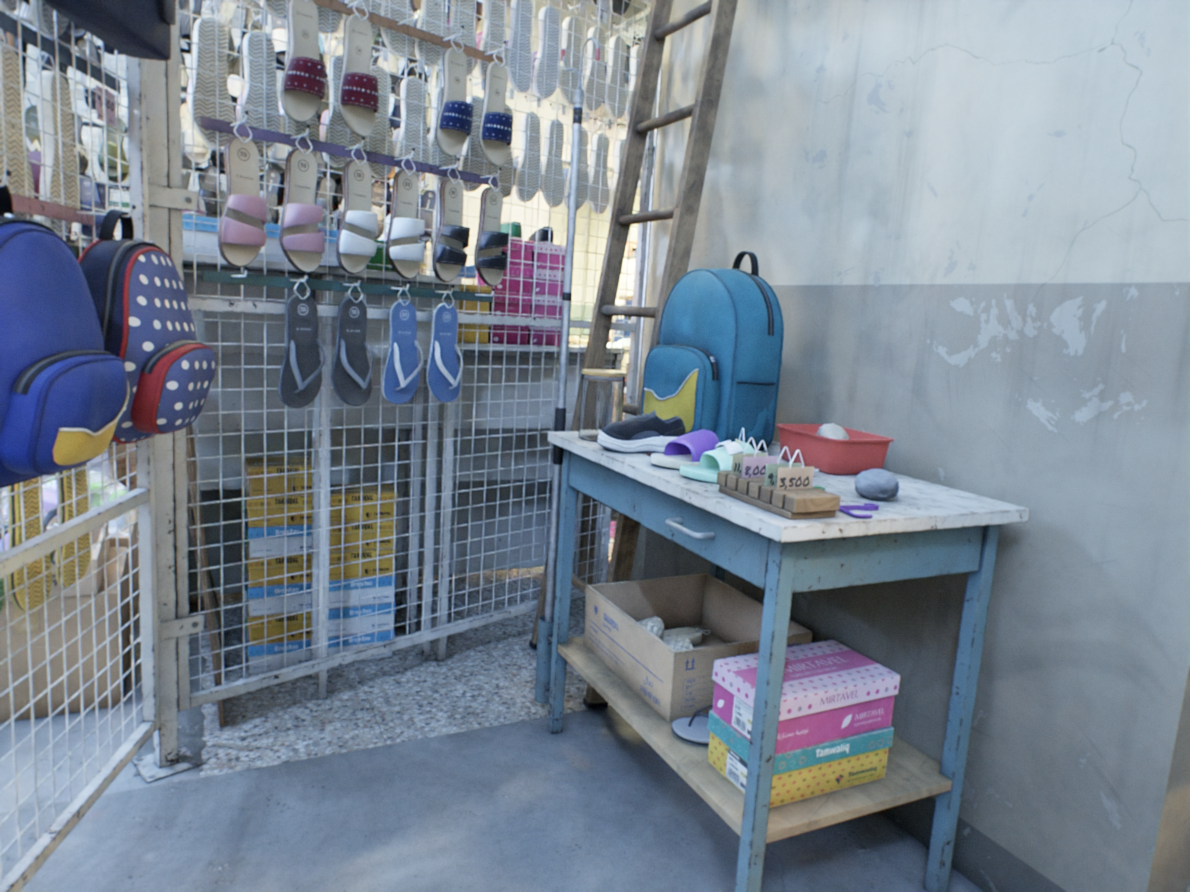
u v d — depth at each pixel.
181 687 1.769
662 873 1.535
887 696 1.446
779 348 1.769
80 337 1.057
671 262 2.042
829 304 1.903
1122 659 1.304
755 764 1.266
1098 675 1.340
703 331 1.772
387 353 2.197
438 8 2.015
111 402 1.072
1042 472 1.425
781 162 2.053
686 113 2.093
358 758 1.853
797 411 2.009
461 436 2.782
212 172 4.275
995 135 1.501
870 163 1.781
